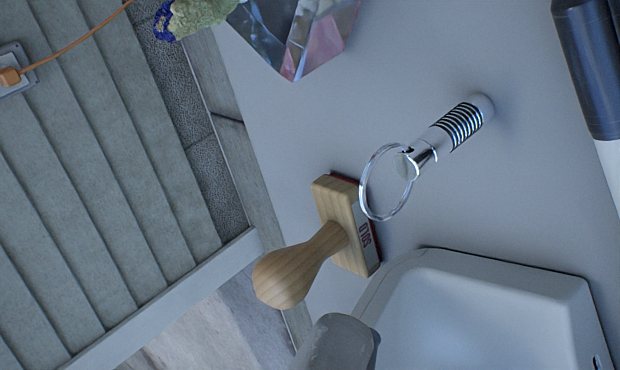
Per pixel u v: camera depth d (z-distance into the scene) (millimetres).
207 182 2213
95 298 2032
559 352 286
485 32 255
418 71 291
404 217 356
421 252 349
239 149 2118
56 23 1758
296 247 360
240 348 3214
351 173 370
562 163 263
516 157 278
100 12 1825
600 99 216
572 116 248
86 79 1843
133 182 2015
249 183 2197
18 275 1845
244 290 2762
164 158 2065
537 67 247
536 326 291
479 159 293
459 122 260
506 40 251
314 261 359
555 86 246
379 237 384
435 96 292
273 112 394
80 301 1990
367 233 375
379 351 311
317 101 356
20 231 1828
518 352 304
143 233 2085
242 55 385
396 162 254
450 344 331
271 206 2172
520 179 283
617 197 233
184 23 259
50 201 1861
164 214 2108
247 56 382
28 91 1755
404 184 341
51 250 1891
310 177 404
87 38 1811
